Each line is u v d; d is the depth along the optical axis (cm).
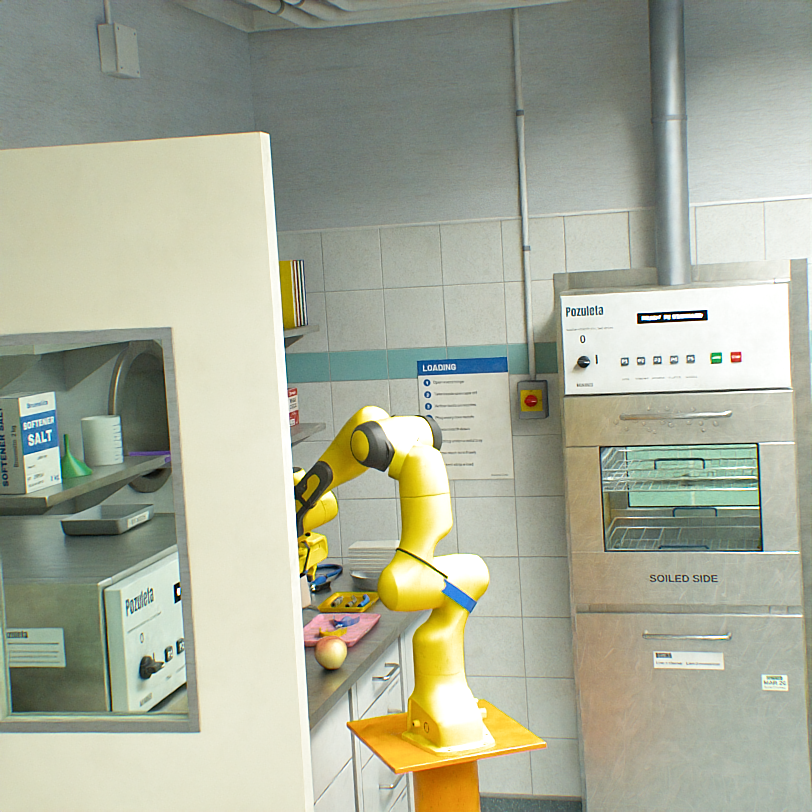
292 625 199.8
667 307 422.0
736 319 417.6
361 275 473.1
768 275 441.4
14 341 203.9
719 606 430.5
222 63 450.8
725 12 437.2
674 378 423.6
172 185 196.9
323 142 471.6
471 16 455.7
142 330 199.8
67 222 200.6
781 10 433.4
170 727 205.0
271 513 198.8
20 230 202.2
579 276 455.3
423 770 313.9
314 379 480.9
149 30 399.2
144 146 197.2
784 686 425.9
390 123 465.5
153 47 401.2
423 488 310.2
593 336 428.1
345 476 333.2
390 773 402.3
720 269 444.7
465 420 469.3
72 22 355.9
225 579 201.2
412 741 311.7
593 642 438.5
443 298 467.4
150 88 398.0
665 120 427.4
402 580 307.6
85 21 362.6
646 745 437.8
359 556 455.5
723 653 429.3
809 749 426.4
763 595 422.4
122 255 199.5
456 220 463.3
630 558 430.7
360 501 481.4
